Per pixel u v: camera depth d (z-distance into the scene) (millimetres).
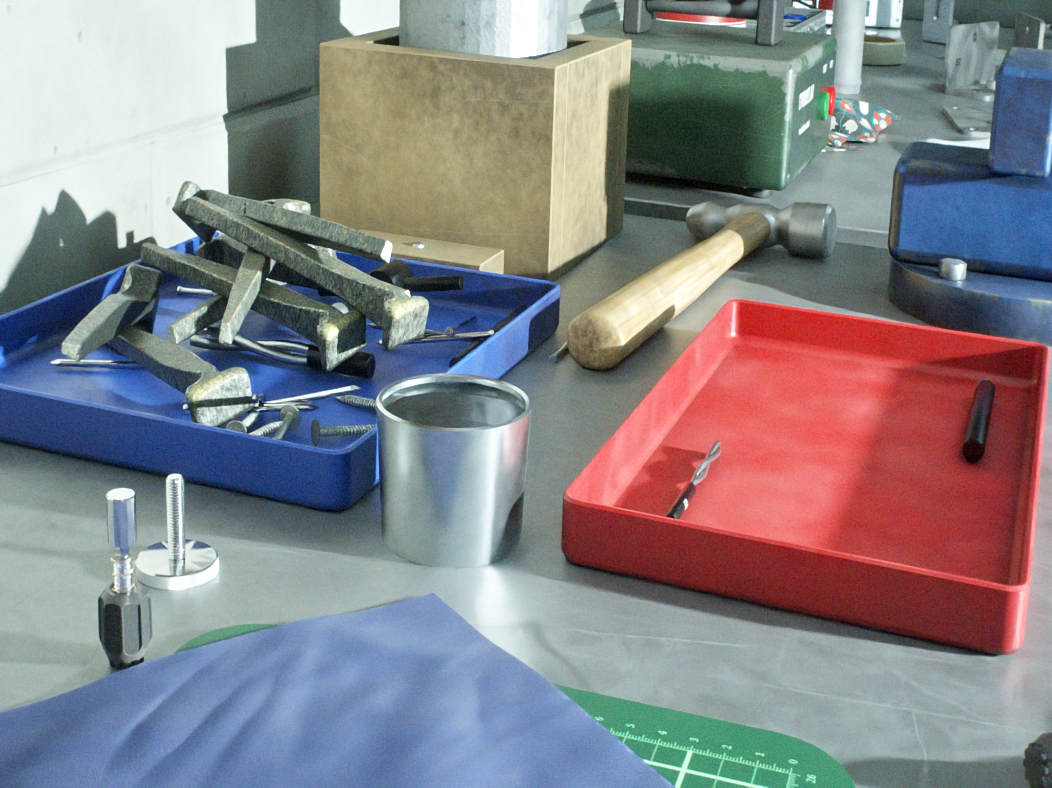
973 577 559
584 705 463
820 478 641
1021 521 606
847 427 700
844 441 683
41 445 637
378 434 562
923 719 471
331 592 532
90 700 453
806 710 473
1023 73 834
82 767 418
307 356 735
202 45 946
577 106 929
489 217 917
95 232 861
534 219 907
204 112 956
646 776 426
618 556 551
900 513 610
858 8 1702
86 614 509
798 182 1241
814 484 635
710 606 535
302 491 594
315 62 1097
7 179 788
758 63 1141
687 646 507
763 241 999
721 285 934
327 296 861
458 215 925
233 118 996
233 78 985
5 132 778
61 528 570
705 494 620
